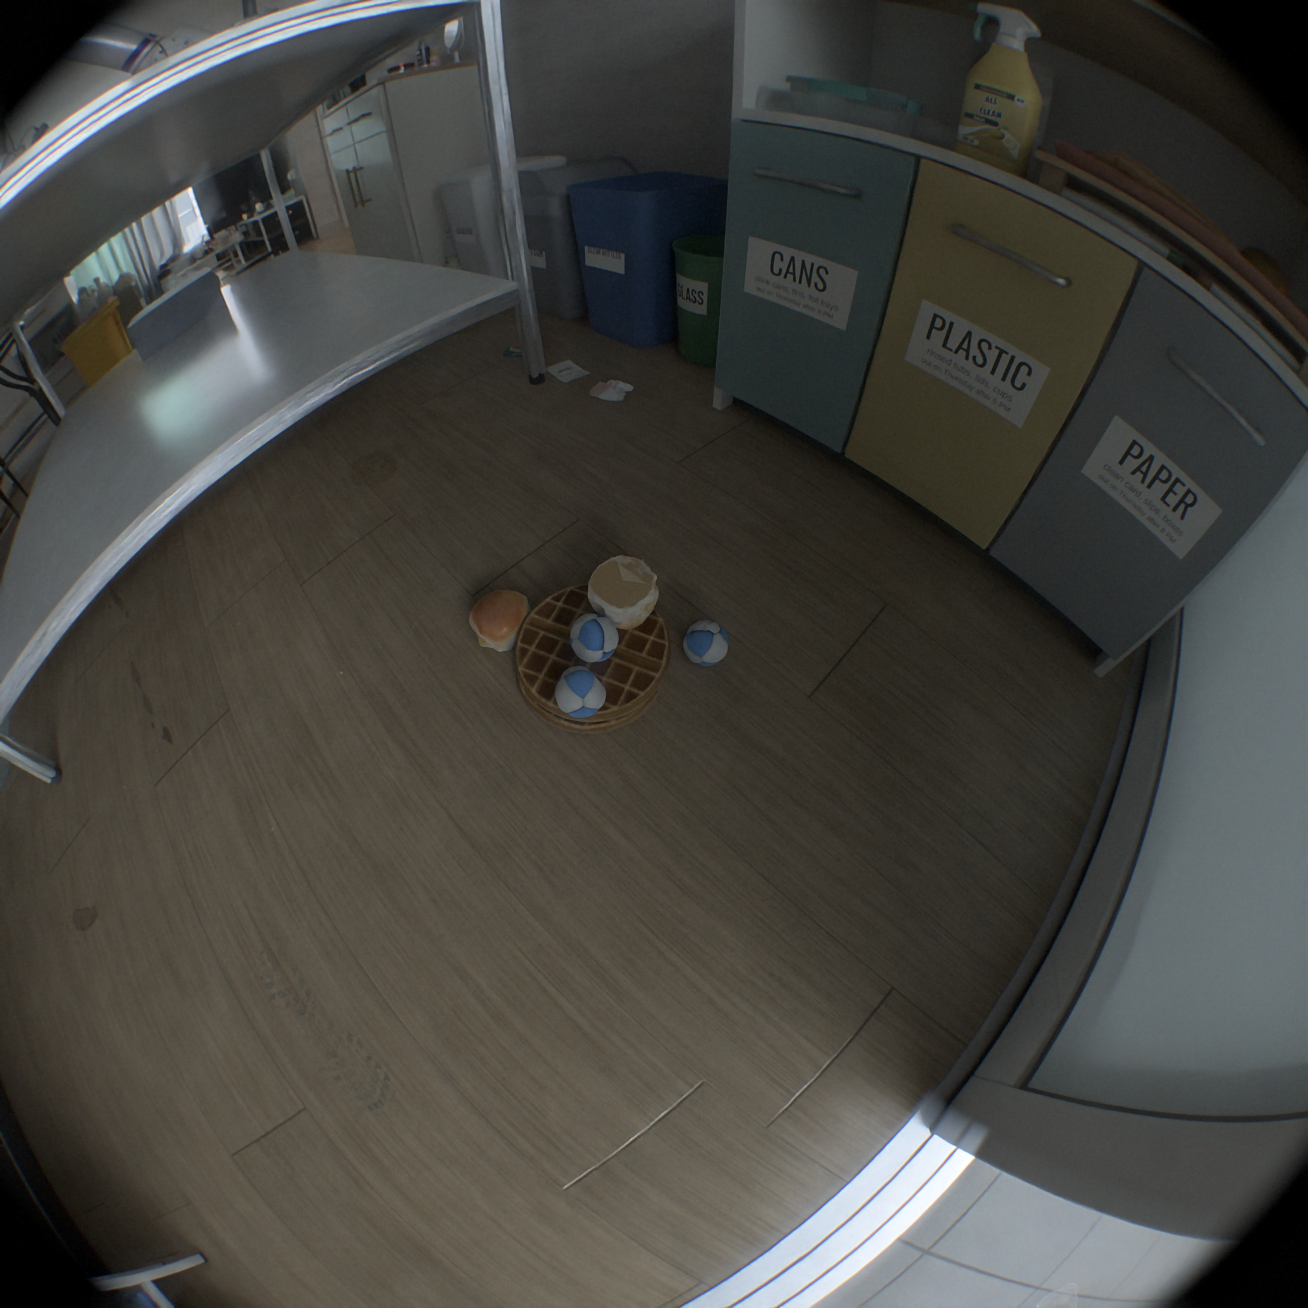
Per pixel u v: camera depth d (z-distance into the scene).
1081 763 0.511
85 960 0.350
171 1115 0.266
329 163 2.009
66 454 0.694
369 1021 0.393
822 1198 0.290
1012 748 0.529
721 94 0.617
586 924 0.456
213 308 1.024
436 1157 0.318
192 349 0.841
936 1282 0.184
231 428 0.549
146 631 0.649
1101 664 0.559
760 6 0.250
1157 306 0.235
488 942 0.445
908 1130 0.320
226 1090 0.314
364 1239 0.238
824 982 0.418
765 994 0.416
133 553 0.490
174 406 0.648
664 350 0.981
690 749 0.546
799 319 0.594
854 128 0.329
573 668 0.505
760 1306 0.208
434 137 0.862
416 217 1.043
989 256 0.349
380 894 0.464
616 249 0.795
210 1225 0.172
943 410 0.533
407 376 0.983
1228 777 0.272
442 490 0.765
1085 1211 0.177
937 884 0.458
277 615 0.651
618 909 0.463
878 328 0.528
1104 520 0.438
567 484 0.758
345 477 0.804
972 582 0.658
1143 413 0.323
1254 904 0.156
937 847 0.478
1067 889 0.432
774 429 0.828
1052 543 0.519
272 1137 0.294
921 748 0.537
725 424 0.834
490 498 0.749
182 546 0.753
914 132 0.411
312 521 0.750
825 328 0.577
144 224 1.943
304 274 1.019
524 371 0.951
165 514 0.512
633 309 0.899
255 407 0.571
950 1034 0.372
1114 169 0.169
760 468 0.773
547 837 0.500
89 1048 0.272
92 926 0.383
